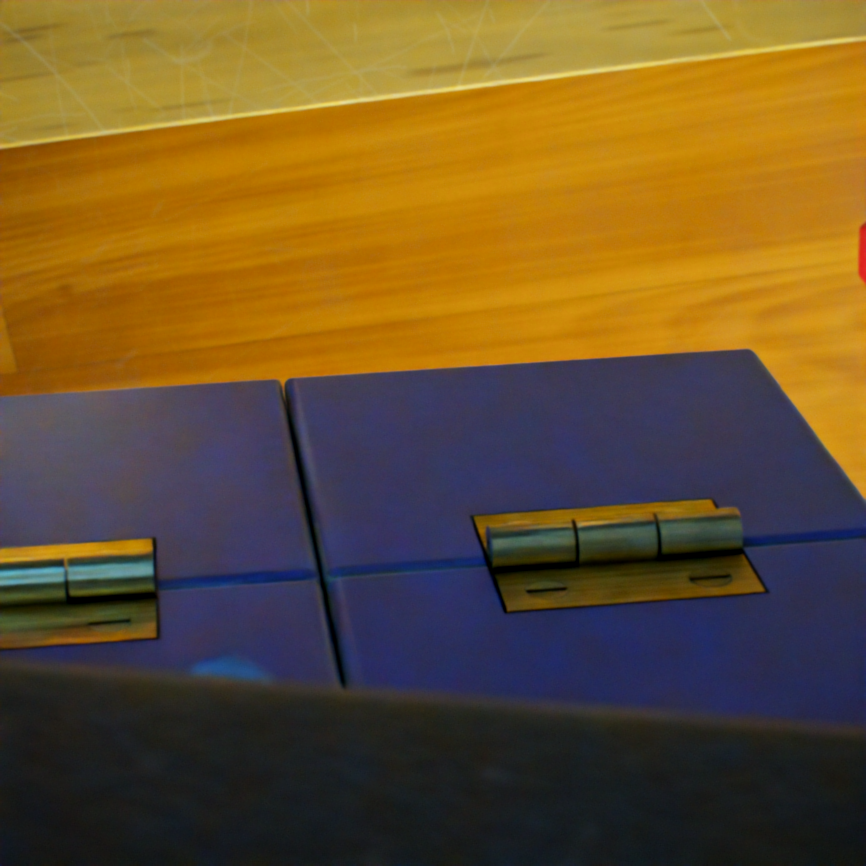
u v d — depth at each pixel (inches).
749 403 6.22
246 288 56.97
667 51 19.34
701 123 50.79
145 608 5.17
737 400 6.24
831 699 4.71
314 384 6.43
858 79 49.01
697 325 52.07
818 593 5.16
